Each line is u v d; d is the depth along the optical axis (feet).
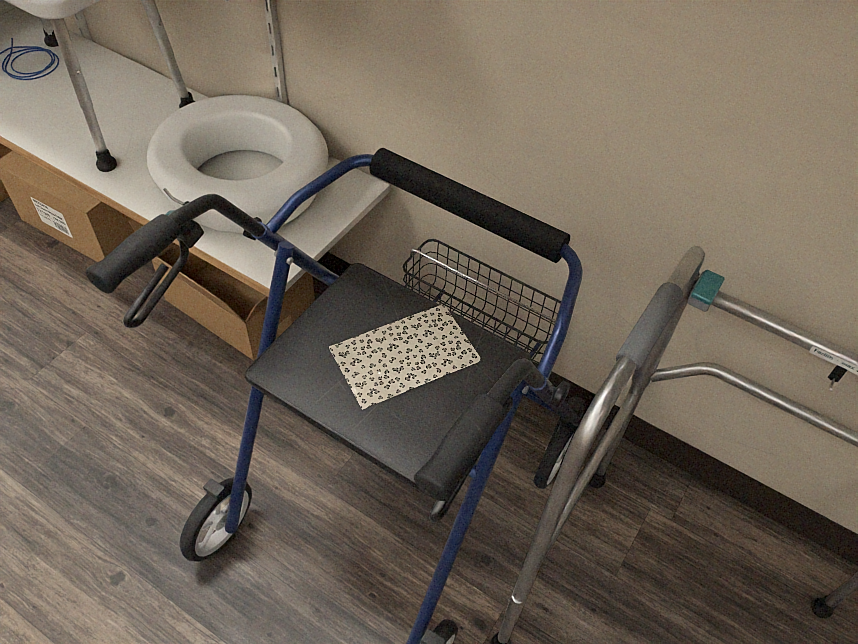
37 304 6.622
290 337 4.228
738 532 5.561
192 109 5.344
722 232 4.266
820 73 3.428
